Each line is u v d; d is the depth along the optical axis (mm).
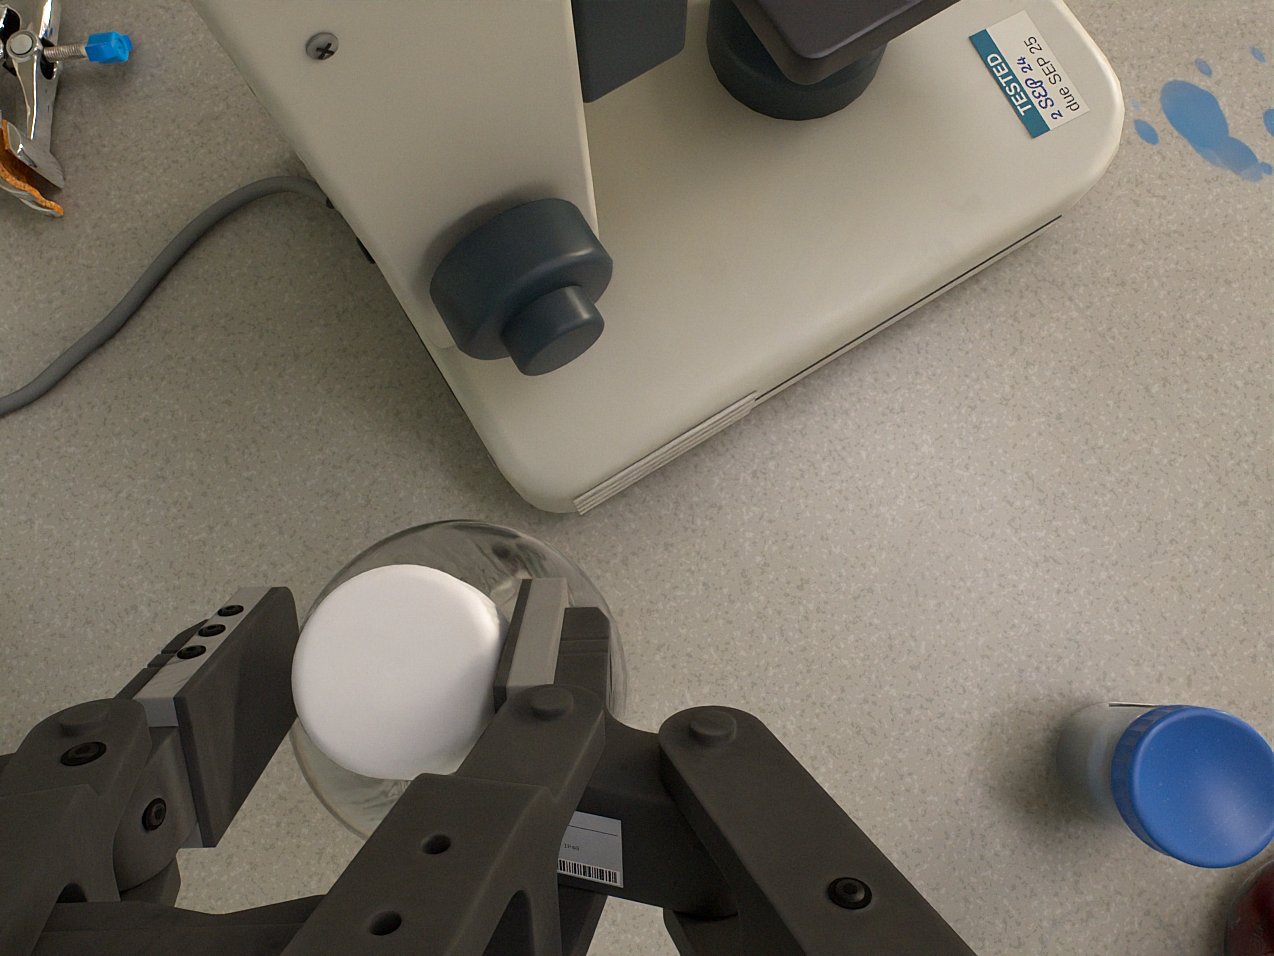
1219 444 348
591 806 103
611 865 104
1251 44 375
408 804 84
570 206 241
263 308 360
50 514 347
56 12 367
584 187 254
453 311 237
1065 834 326
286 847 327
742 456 349
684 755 99
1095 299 358
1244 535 343
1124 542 343
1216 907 322
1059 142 313
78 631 340
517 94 200
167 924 81
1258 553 342
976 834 326
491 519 345
